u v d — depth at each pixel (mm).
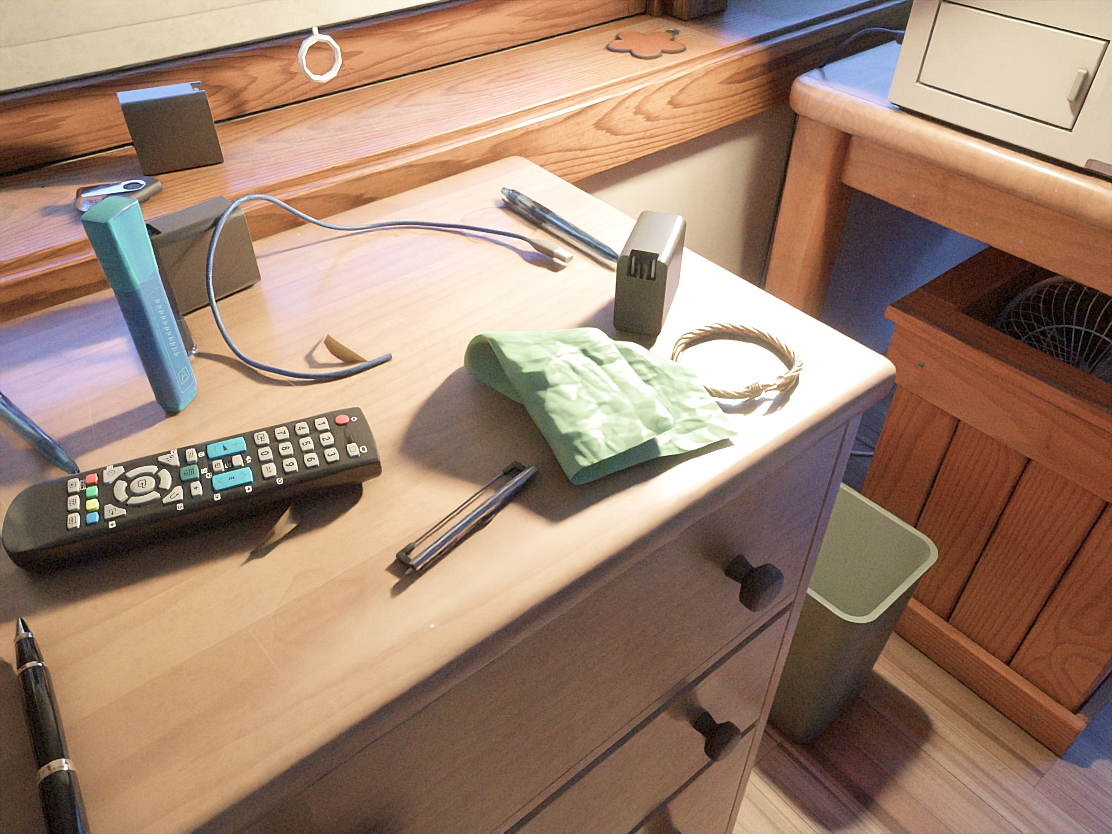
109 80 685
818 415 503
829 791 1099
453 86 825
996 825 1071
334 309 580
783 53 959
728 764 803
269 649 380
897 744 1148
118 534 408
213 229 555
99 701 361
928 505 1151
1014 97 765
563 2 921
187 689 366
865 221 1322
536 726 489
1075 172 754
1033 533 1044
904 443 1139
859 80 919
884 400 1683
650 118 877
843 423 525
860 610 1148
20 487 454
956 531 1133
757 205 1113
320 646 381
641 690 565
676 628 549
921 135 835
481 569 414
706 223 1063
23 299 583
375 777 404
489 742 461
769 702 792
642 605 497
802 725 1112
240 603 399
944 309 1031
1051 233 811
